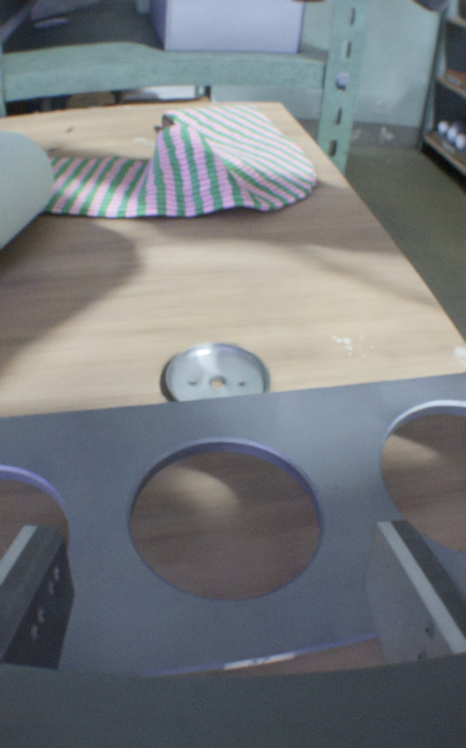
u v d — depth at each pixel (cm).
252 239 34.1
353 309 29.9
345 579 15.2
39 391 24.4
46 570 10.6
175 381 25.1
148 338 27.3
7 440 17.9
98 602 14.3
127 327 27.8
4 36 75.5
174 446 18.3
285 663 16.7
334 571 15.4
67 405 24.0
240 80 54.3
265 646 13.7
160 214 34.8
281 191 38.0
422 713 5.2
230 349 26.5
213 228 34.8
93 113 49.8
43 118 48.9
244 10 52.4
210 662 13.3
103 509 16.4
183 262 32.0
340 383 25.9
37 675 5.8
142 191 35.9
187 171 36.4
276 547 19.9
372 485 17.6
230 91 227.2
